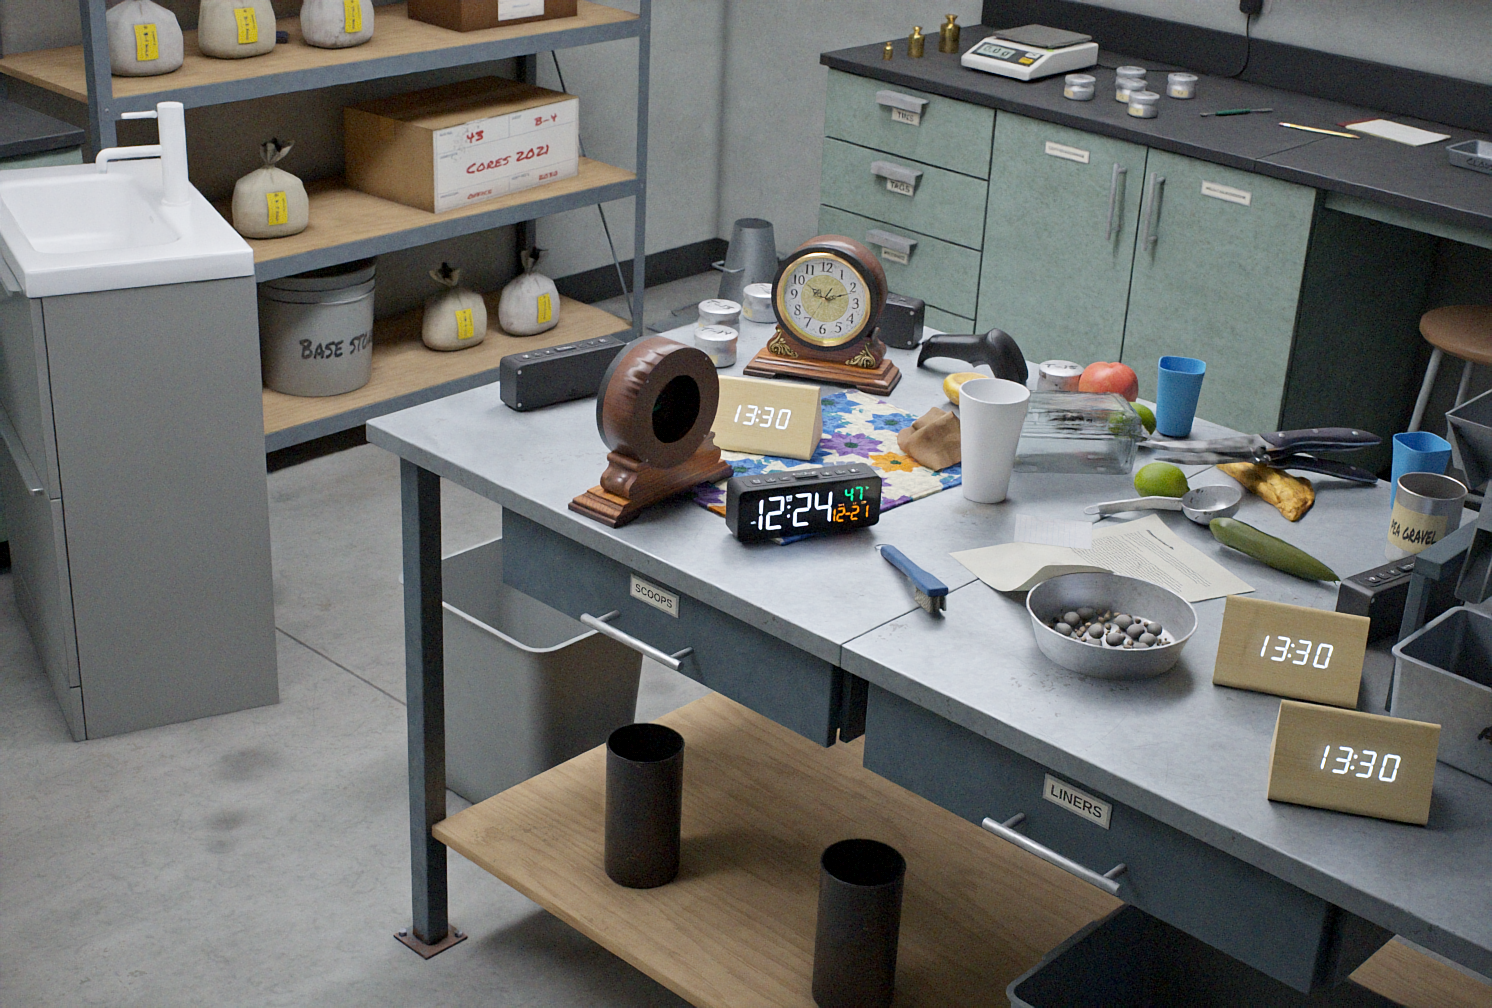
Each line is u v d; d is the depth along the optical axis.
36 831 3.359
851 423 2.846
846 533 2.529
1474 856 1.945
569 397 2.875
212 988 3.018
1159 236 4.378
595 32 4.933
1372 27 4.587
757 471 2.676
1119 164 4.354
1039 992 2.489
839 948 2.641
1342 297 4.335
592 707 3.355
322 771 3.567
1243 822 1.979
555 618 3.567
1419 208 3.945
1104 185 4.437
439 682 2.960
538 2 4.905
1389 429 4.739
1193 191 4.291
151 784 3.502
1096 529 2.575
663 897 2.908
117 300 3.335
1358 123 4.460
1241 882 2.005
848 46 5.629
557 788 3.152
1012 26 5.216
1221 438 2.701
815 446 2.751
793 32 5.750
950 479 2.686
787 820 3.103
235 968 3.063
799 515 2.492
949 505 2.621
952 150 4.692
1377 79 4.589
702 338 3.012
